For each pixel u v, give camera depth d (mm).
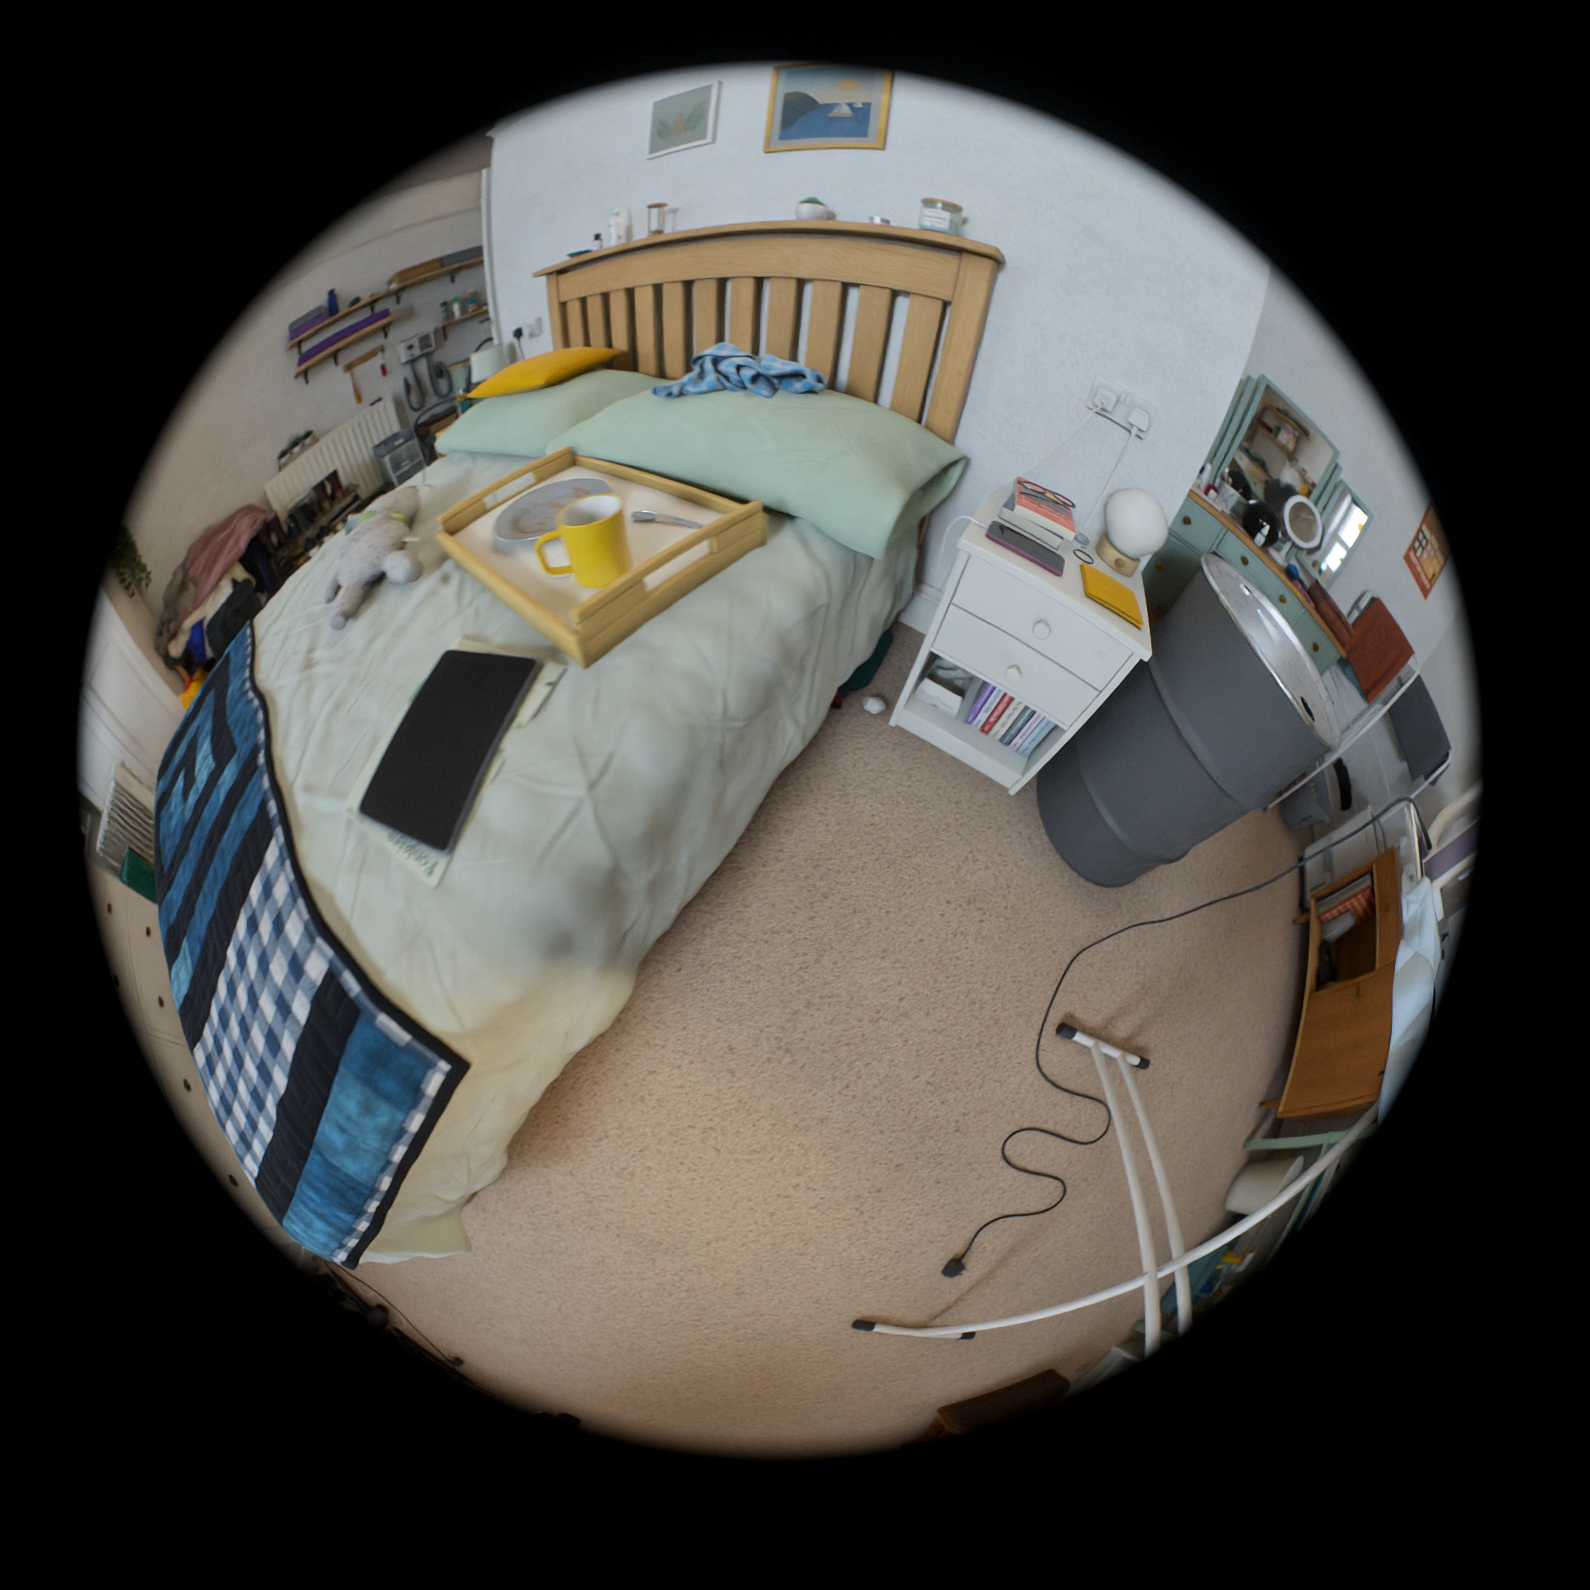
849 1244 518
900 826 1014
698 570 526
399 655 481
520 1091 409
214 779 322
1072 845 944
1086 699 740
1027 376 599
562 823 391
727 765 575
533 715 437
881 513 546
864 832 1002
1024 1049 753
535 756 407
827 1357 290
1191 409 403
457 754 395
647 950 616
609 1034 745
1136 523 578
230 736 370
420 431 1684
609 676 462
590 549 446
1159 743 641
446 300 1086
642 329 838
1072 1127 634
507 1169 535
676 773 470
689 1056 739
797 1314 394
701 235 498
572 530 420
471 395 727
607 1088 684
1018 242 323
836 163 271
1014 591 682
